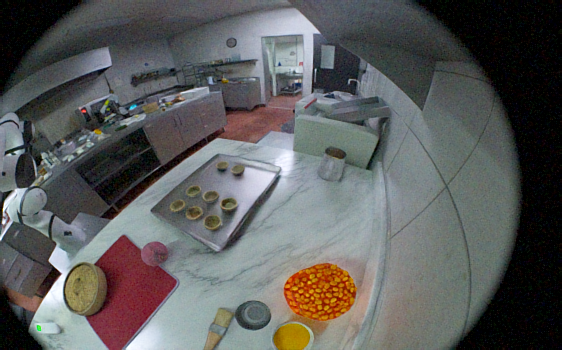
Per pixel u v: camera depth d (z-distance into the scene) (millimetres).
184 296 316
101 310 257
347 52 2026
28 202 276
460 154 130
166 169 2195
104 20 897
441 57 101
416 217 232
